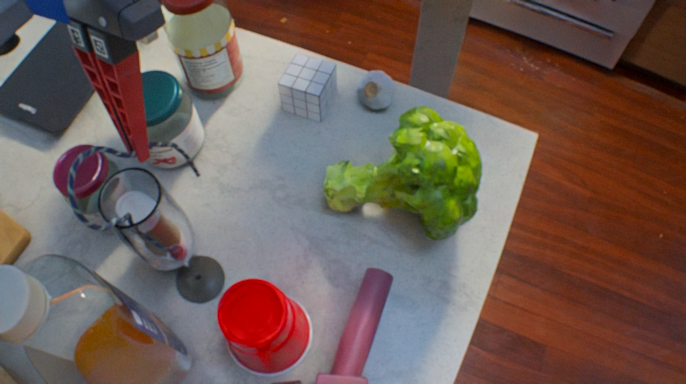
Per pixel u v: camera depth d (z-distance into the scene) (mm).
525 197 1624
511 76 1882
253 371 501
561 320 1418
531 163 1689
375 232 583
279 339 434
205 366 505
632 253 1521
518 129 657
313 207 599
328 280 555
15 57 727
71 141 645
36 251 564
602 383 1318
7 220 560
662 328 1393
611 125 1775
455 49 1083
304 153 636
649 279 1475
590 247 1534
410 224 589
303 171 623
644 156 1708
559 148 1721
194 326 526
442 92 1222
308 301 542
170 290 546
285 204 601
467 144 515
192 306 537
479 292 547
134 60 300
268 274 557
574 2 1669
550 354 1368
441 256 569
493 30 2005
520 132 654
